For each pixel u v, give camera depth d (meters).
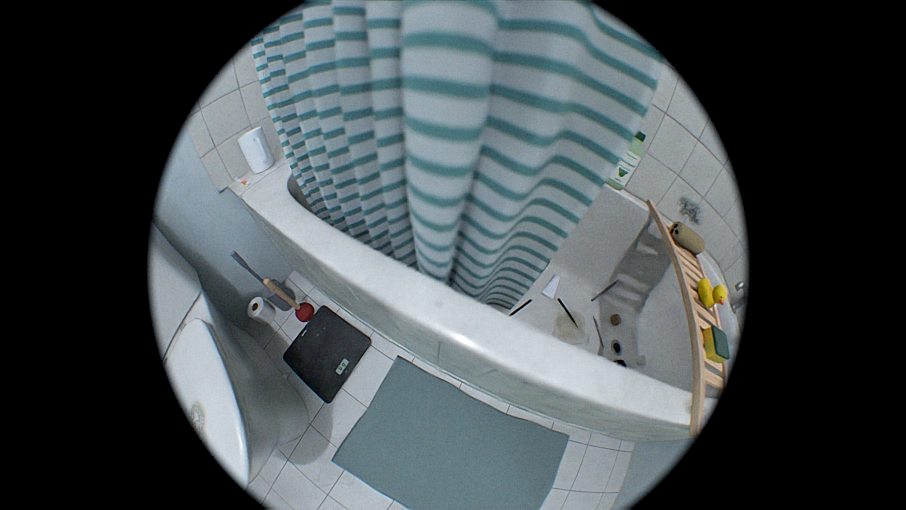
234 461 0.109
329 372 0.590
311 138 0.245
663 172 0.374
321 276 0.440
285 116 0.253
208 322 0.283
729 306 0.232
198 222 0.337
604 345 0.602
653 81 0.073
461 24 0.065
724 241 0.300
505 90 0.137
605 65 0.096
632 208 0.478
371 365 0.646
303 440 0.438
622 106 0.118
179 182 0.217
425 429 0.528
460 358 0.318
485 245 0.276
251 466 0.134
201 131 0.215
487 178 0.216
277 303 0.664
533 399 0.344
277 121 0.283
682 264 0.280
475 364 0.302
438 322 0.212
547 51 0.085
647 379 0.166
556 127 0.138
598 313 0.684
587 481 0.374
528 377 0.185
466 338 0.203
